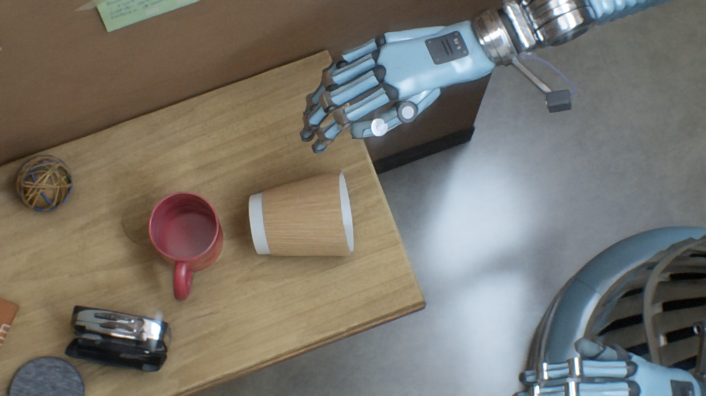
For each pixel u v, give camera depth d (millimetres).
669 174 2965
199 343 1991
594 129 2980
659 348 2225
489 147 2971
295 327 1997
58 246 2013
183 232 2015
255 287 2006
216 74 2008
